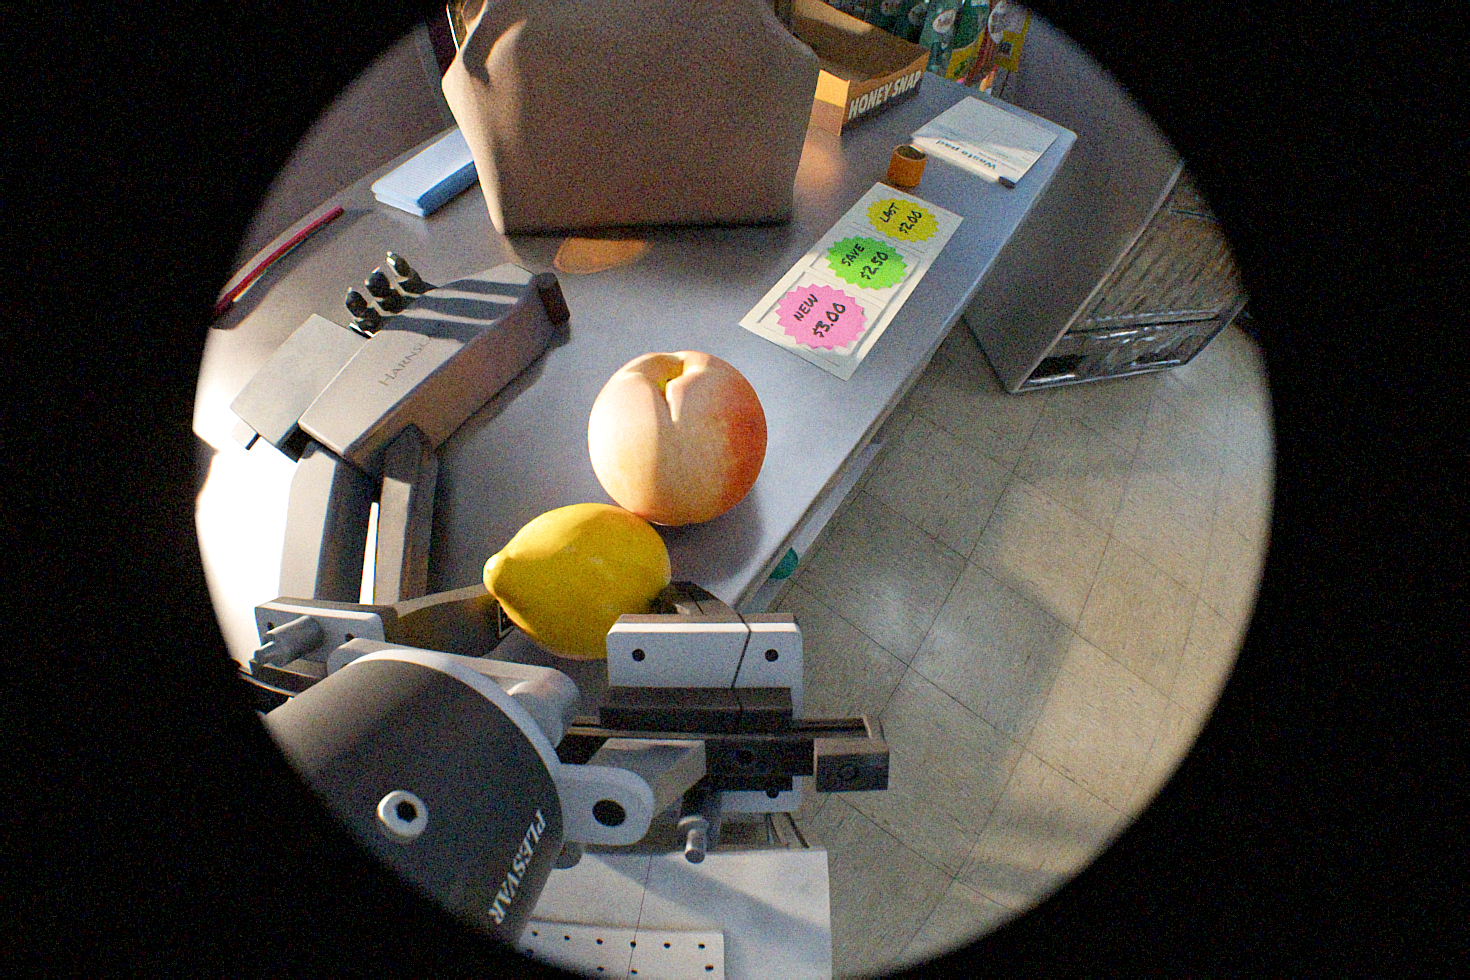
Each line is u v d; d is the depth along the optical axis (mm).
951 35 558
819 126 404
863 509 1155
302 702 59
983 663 984
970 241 330
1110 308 1025
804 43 261
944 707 941
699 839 87
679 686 101
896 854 809
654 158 275
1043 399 1332
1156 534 1131
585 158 272
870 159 381
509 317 233
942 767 885
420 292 245
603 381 261
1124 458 1241
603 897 427
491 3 204
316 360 219
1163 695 935
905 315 291
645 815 75
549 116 249
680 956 393
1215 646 980
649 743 90
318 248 323
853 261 313
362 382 210
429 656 78
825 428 249
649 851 470
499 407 252
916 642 1006
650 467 167
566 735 92
